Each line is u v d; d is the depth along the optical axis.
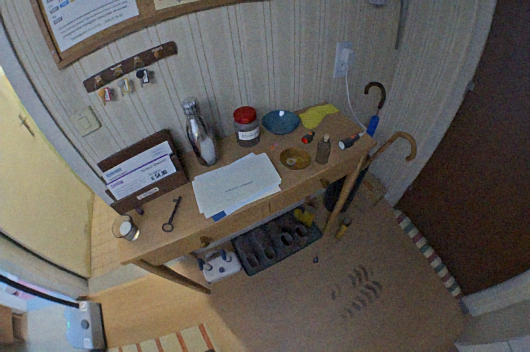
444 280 0.869
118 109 0.478
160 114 0.558
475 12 0.321
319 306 0.994
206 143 0.554
